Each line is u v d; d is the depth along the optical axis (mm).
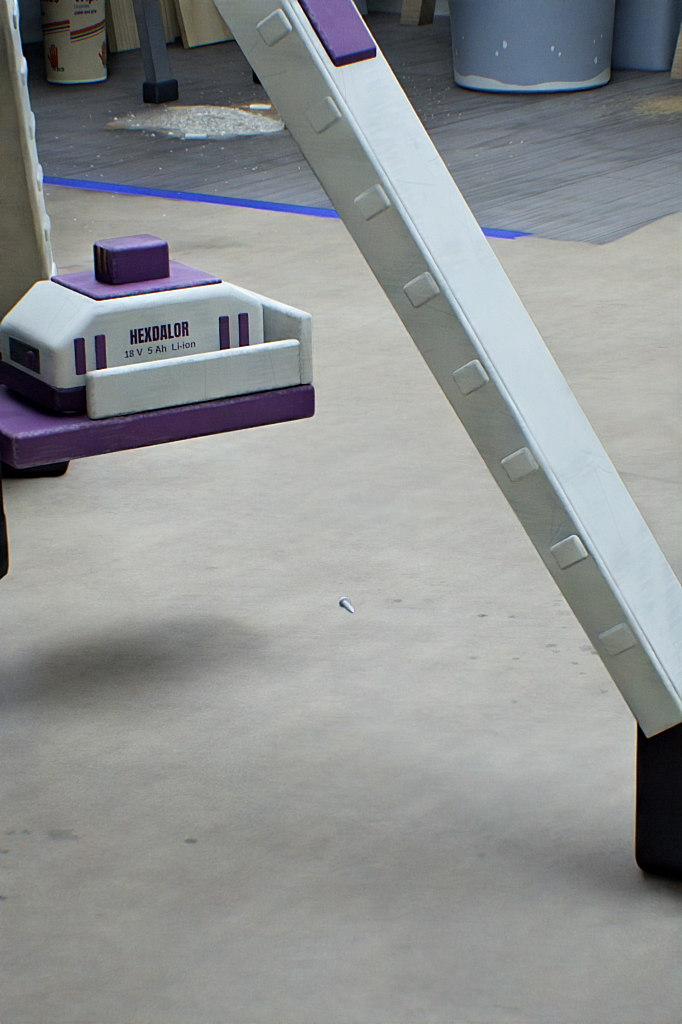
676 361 2072
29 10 4156
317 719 1358
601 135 3157
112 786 1280
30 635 1492
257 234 2612
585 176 2889
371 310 2273
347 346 2146
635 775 1278
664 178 2865
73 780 1288
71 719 1366
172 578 1584
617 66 3711
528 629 1482
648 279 2366
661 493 1730
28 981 1085
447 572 1583
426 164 1163
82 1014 1057
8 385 1392
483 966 1089
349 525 1678
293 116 1146
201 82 3685
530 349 1163
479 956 1098
